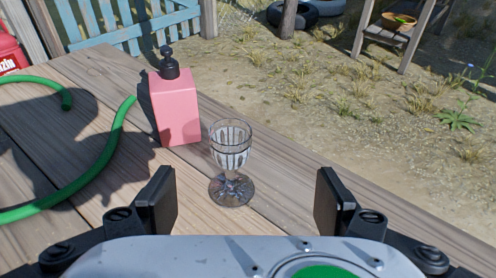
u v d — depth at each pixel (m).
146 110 0.662
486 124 1.953
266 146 0.585
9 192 0.485
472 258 0.422
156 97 0.495
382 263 0.076
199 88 2.182
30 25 1.514
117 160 0.545
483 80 2.392
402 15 2.463
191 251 0.081
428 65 2.561
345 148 1.740
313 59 2.584
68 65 0.805
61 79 0.750
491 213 1.424
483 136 1.859
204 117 0.649
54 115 0.640
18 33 1.491
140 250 0.082
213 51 2.646
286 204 0.483
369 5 2.308
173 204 0.152
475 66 2.572
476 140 1.828
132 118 0.639
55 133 0.596
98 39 2.070
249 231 0.444
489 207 1.451
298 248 0.083
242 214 0.466
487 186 1.551
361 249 0.084
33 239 0.425
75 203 0.473
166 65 0.491
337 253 0.081
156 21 2.361
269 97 2.119
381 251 0.084
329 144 1.762
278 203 0.484
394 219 0.467
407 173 1.604
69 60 0.826
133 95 0.674
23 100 0.678
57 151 0.558
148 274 0.072
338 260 0.078
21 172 0.518
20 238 0.425
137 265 0.075
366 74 2.411
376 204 0.488
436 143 1.796
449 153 1.733
